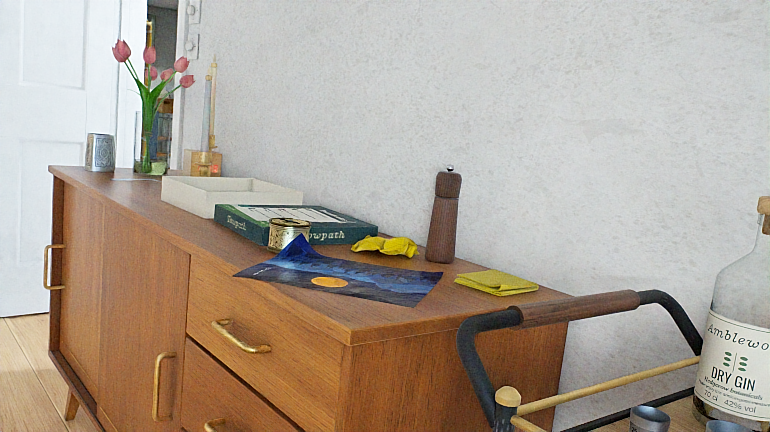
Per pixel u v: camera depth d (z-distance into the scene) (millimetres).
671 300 871
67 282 2034
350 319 831
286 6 1806
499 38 1210
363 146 1541
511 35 1188
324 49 1663
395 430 886
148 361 1406
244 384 1048
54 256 2070
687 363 791
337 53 1618
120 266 1548
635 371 1008
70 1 2895
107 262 1628
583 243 1076
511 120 1191
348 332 795
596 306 768
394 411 878
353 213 1576
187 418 1226
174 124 2410
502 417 589
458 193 1210
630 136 1008
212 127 1889
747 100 875
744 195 880
